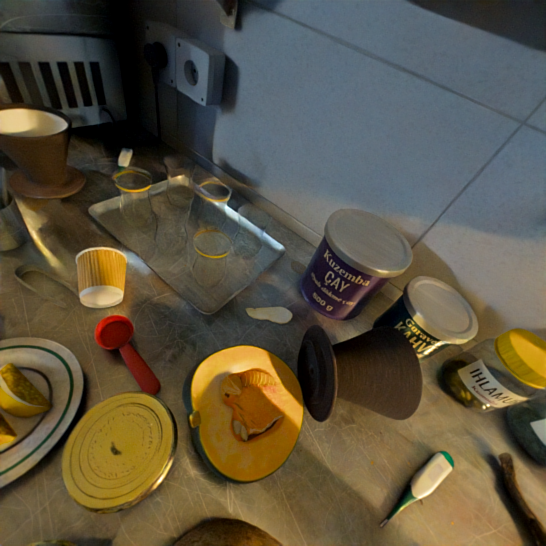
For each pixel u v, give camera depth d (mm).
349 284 398
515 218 367
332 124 445
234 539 203
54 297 366
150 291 409
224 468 239
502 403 376
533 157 328
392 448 351
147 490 218
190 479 280
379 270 360
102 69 560
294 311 453
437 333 359
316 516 287
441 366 457
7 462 245
